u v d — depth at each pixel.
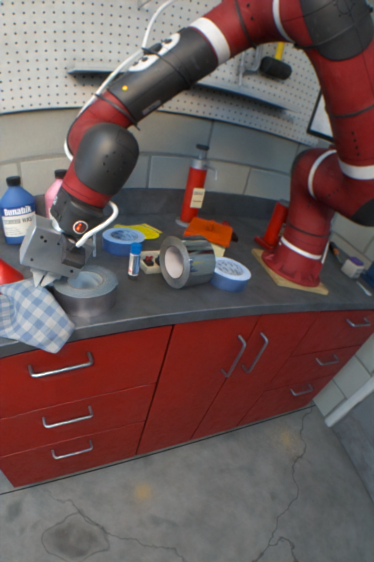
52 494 1.327
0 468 1.042
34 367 0.652
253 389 1.077
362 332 0.908
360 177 0.291
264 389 1.108
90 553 1.201
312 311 0.722
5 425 0.817
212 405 1.095
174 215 0.911
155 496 1.325
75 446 1.062
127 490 1.339
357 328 0.871
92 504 1.306
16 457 1.004
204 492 1.332
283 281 0.680
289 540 1.205
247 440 1.468
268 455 1.425
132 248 0.585
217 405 1.108
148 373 0.798
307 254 0.620
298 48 0.153
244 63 0.422
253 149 0.713
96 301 0.555
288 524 1.243
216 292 0.649
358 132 0.216
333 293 0.710
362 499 1.286
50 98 0.496
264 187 0.861
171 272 0.639
